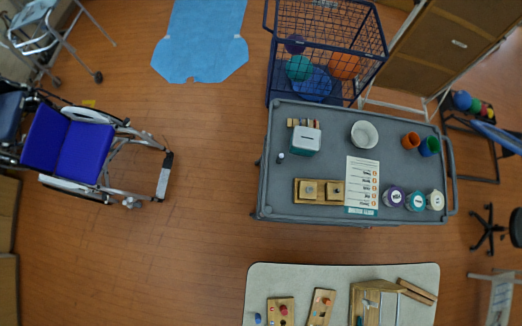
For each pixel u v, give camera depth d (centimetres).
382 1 218.4
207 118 179.3
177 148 173.1
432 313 78.8
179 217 161.2
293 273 84.1
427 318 78.4
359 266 84.8
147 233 157.8
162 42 197.1
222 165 170.7
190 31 201.1
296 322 79.4
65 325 135.6
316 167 82.6
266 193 80.1
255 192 166.6
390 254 156.8
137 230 158.0
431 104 189.3
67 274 146.8
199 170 169.5
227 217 162.1
